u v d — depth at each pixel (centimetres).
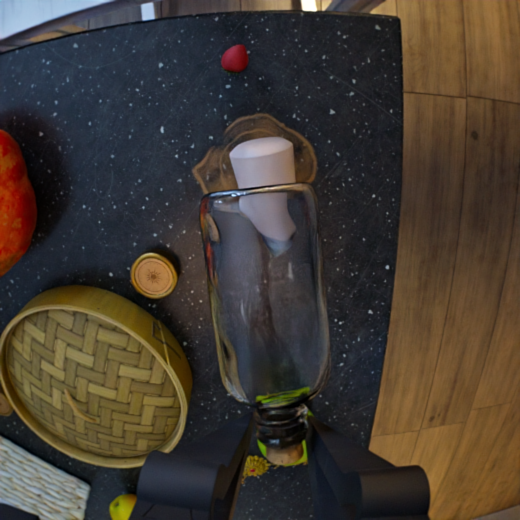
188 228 43.5
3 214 34.7
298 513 60.8
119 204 42.7
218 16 35.7
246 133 40.0
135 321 44.2
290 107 39.0
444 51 115.3
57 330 43.4
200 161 41.0
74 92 38.3
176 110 39.2
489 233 137.4
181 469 9.8
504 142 125.1
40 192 42.2
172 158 40.9
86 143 40.3
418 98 121.7
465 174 130.1
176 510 9.1
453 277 143.9
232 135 40.1
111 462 51.1
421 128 125.3
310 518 61.4
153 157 40.9
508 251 139.7
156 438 49.4
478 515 204.1
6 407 52.3
